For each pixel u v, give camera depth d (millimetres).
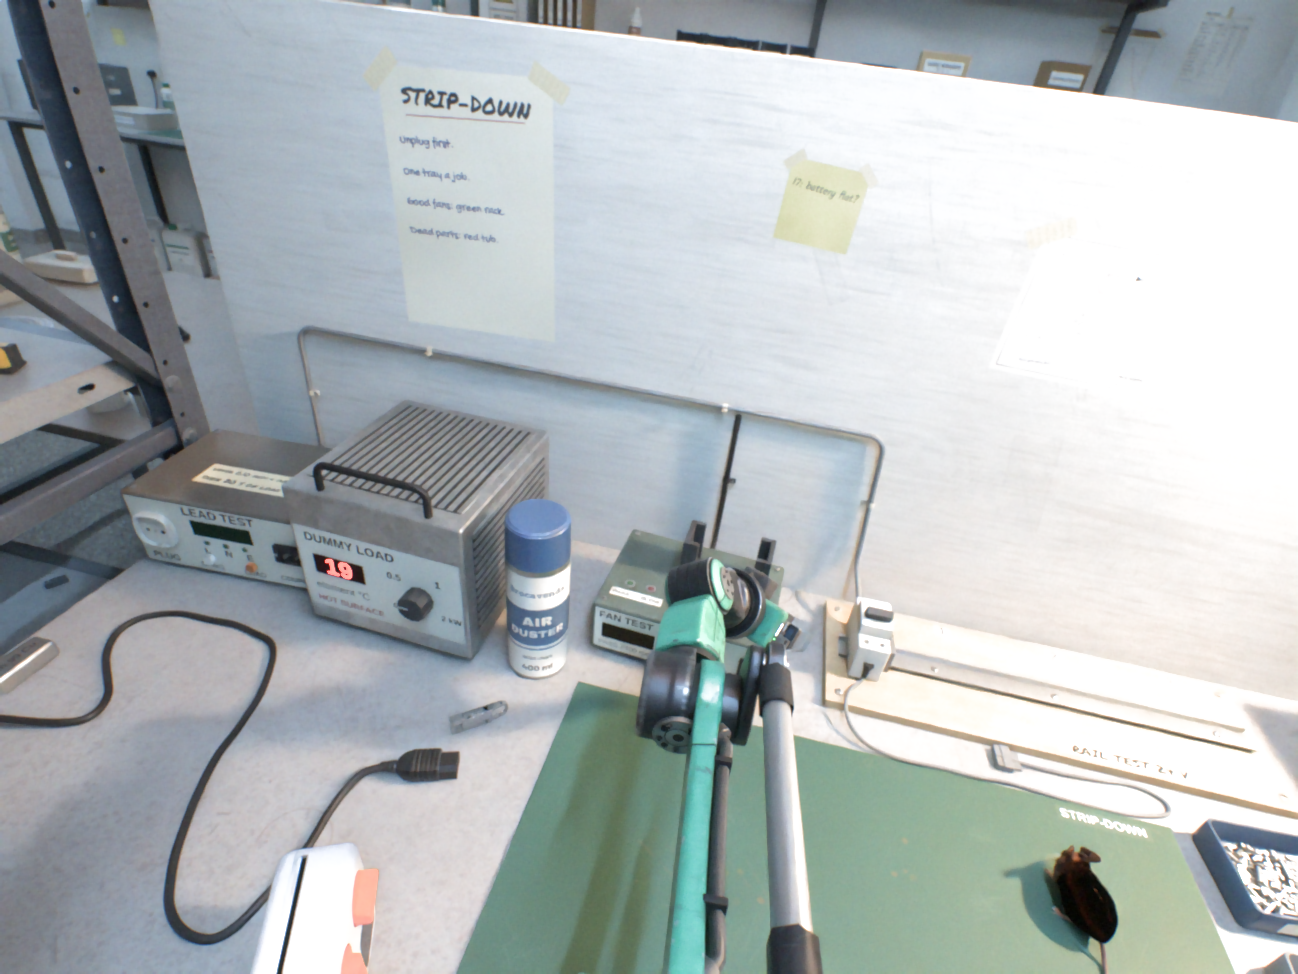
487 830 571
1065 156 573
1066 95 551
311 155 716
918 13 2831
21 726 600
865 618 741
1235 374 636
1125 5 2675
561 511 640
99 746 593
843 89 582
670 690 368
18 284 648
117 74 3261
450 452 724
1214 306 609
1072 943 542
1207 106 2788
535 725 666
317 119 694
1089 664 812
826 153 611
